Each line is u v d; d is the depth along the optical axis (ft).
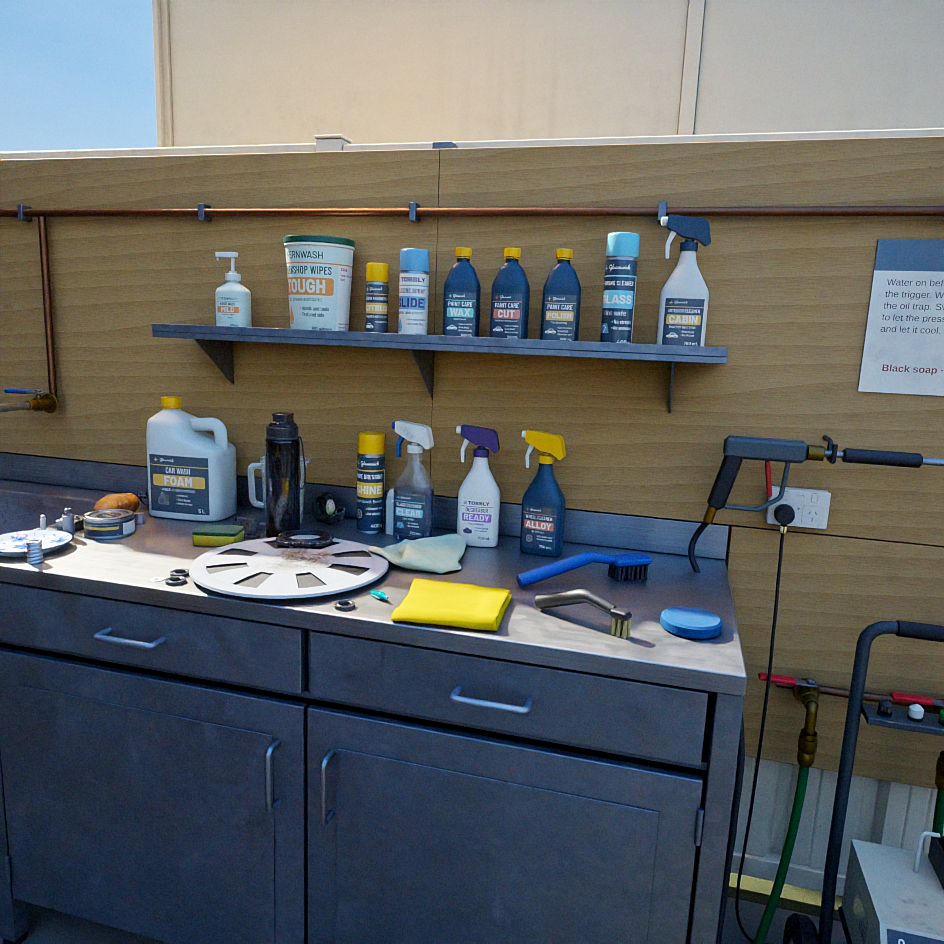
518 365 5.609
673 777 3.783
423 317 5.390
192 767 4.592
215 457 5.832
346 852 4.389
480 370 5.694
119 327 6.493
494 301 5.212
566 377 5.528
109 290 6.457
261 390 6.225
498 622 4.057
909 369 4.906
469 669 3.994
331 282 5.417
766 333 5.113
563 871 4.027
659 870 3.887
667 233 5.175
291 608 4.199
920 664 5.204
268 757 4.279
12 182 6.538
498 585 4.707
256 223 5.985
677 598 4.602
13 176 6.525
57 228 6.493
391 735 4.185
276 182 5.882
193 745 4.561
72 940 5.402
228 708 4.456
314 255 5.338
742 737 4.525
